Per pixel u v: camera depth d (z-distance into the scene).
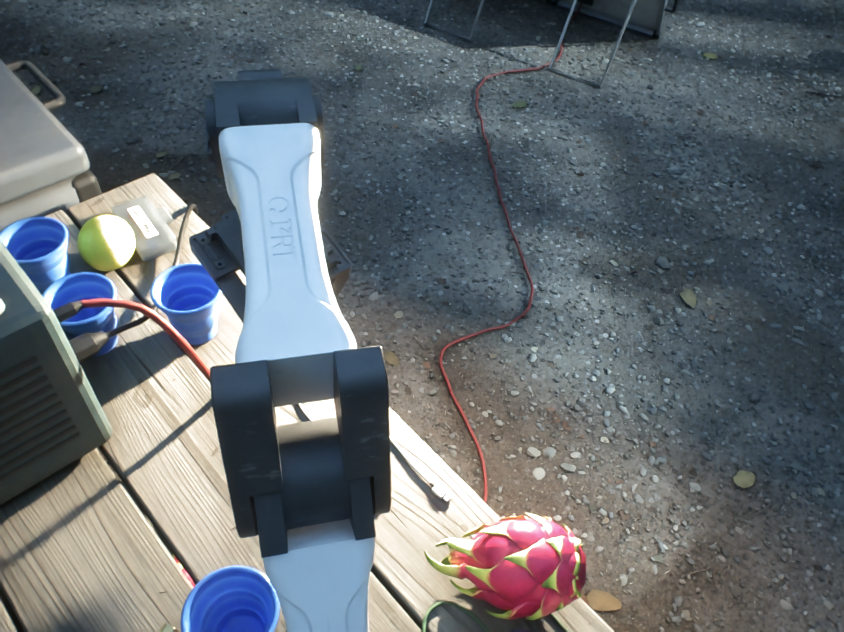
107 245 0.869
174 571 0.674
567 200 2.352
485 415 1.771
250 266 0.403
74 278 0.802
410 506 0.738
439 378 1.834
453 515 0.735
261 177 0.436
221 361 0.836
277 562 0.399
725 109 2.803
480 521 0.733
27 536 0.684
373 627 0.657
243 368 0.360
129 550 0.684
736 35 3.216
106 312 0.772
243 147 0.449
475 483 1.646
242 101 0.471
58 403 0.654
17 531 0.686
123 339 0.845
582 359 1.917
